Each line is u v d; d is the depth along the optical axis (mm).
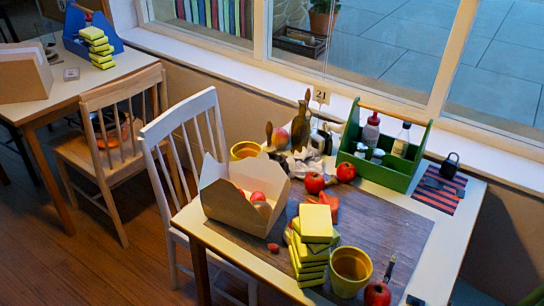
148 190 2254
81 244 1929
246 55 1905
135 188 2263
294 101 1627
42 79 1579
